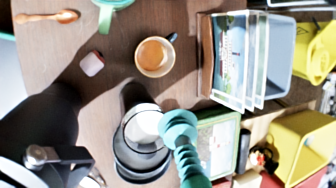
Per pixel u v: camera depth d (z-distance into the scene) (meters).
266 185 0.880
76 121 0.217
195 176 0.098
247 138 0.740
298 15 1.402
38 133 0.131
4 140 0.102
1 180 0.097
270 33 0.992
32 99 0.178
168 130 0.131
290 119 0.815
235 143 0.401
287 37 0.887
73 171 0.177
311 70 1.017
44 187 0.114
